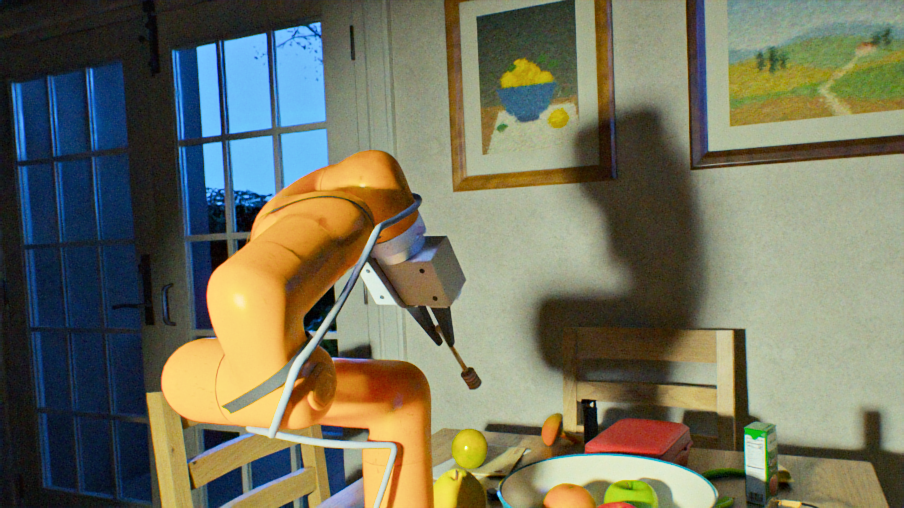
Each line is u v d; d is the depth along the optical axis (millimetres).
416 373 787
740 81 1652
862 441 1605
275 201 693
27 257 2792
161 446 1195
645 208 1770
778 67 1617
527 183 1871
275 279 566
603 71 1769
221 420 628
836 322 1611
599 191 1815
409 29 2008
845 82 1565
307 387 594
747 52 1642
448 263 803
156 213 2465
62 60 2610
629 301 1802
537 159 1869
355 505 1149
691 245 1730
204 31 2322
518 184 1881
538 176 1858
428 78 1993
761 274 1669
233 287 555
